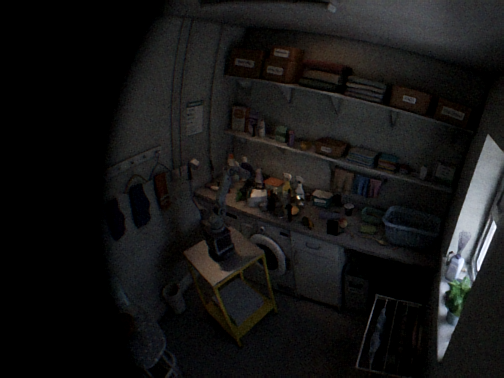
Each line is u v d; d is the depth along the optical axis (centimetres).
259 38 136.1
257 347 134.3
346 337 191.6
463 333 80.3
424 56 181.6
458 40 102.1
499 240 70.1
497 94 148.9
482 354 58.6
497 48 96.9
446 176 213.7
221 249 112.0
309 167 204.0
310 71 146.0
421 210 243.2
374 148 209.2
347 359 173.1
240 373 107.2
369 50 170.3
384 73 182.0
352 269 225.6
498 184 156.0
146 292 68.7
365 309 223.2
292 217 173.8
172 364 58.6
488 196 158.6
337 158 188.7
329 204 208.2
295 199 193.1
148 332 37.4
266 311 156.6
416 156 219.2
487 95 202.0
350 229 196.0
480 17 63.9
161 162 82.0
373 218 213.4
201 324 111.6
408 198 235.6
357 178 210.6
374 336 136.4
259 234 161.5
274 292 188.6
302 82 149.0
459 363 75.5
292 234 167.7
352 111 190.8
